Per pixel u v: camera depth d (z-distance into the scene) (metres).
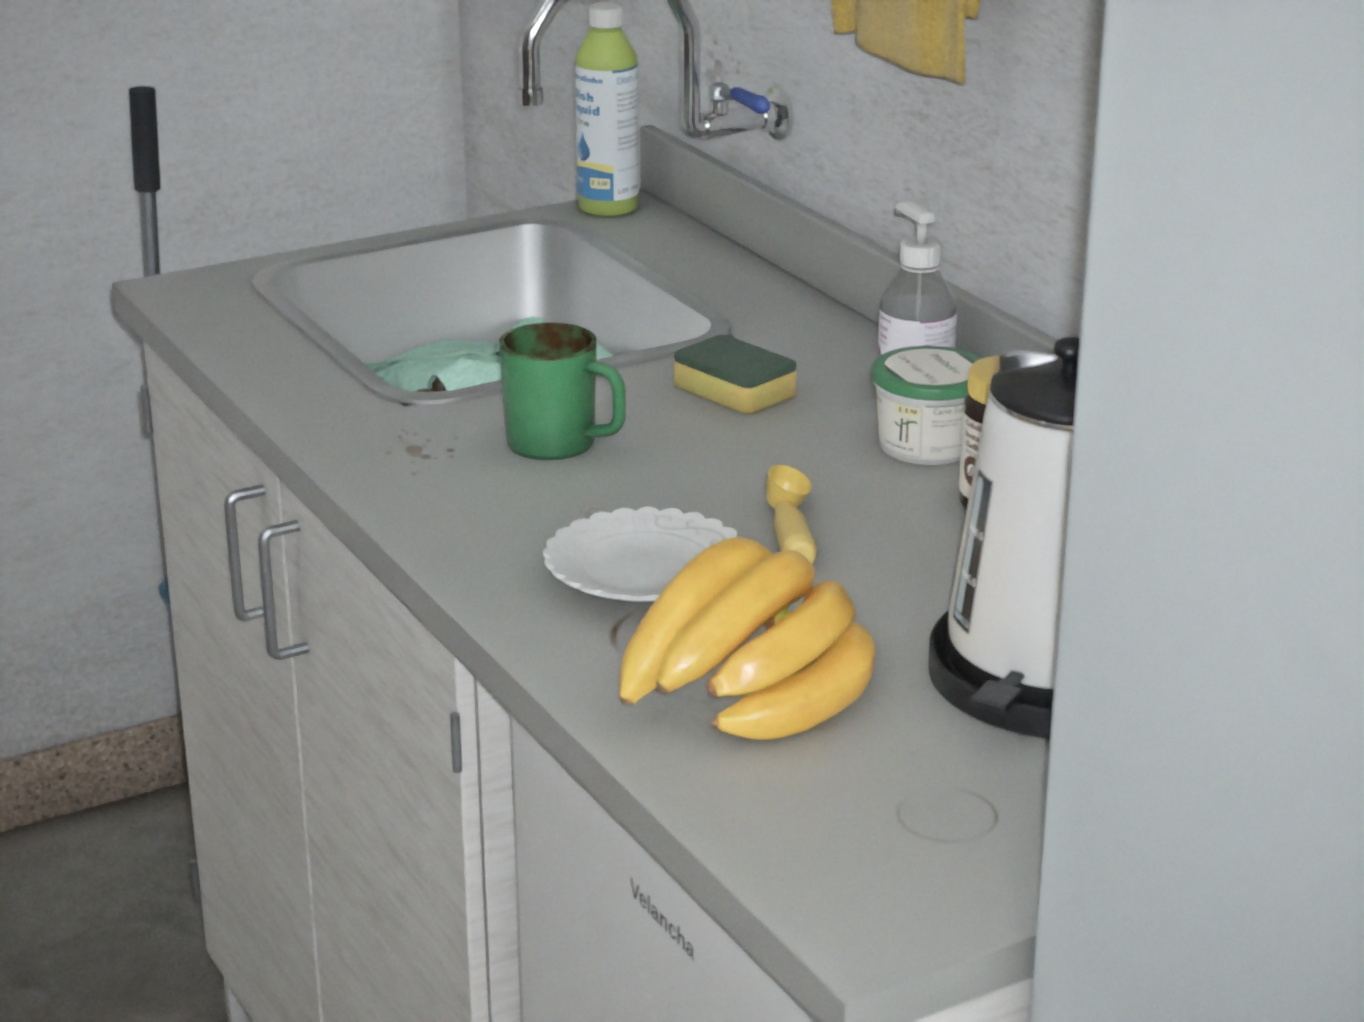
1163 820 1.270
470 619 1.770
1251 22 1.084
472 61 3.034
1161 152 1.156
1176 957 1.286
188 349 2.235
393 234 2.517
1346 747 1.133
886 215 2.289
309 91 2.980
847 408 2.113
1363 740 1.121
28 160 2.840
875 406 2.117
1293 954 1.200
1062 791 1.346
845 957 1.404
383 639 1.985
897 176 2.258
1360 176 1.045
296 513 2.113
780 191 2.449
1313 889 1.176
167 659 3.184
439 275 2.502
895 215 2.275
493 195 3.067
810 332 2.272
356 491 1.963
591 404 2.018
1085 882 1.346
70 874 3.063
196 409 2.312
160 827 3.159
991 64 2.094
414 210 3.113
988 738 1.621
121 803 3.210
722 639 1.604
